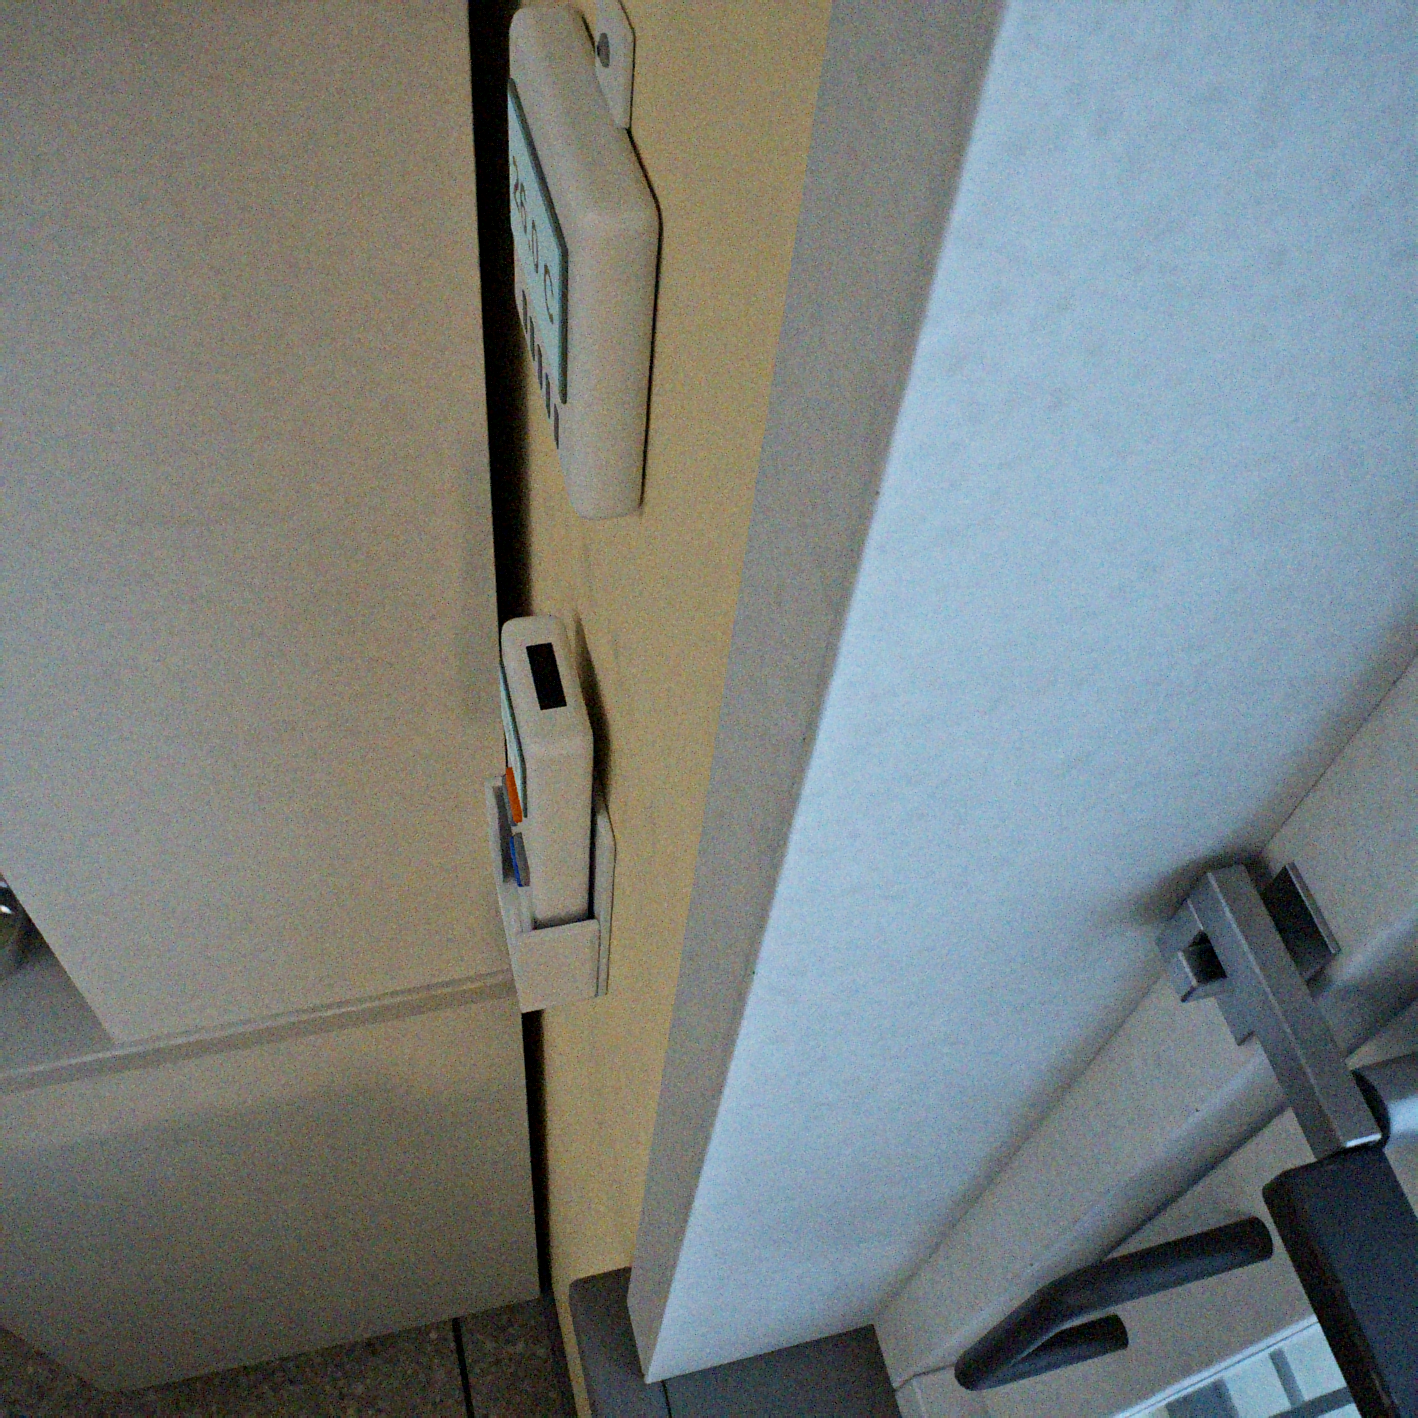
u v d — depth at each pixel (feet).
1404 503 0.559
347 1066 2.845
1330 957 0.773
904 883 0.731
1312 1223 0.687
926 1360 1.668
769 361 0.652
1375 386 0.491
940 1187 1.314
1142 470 0.497
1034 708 0.617
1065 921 0.836
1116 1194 1.115
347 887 2.270
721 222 0.692
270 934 2.329
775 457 0.577
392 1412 4.816
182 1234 3.424
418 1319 4.703
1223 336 0.450
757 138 0.615
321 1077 2.857
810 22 0.528
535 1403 4.878
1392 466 0.535
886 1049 0.942
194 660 1.731
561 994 1.679
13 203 1.183
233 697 1.808
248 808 2.019
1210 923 0.804
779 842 0.674
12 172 1.160
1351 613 0.622
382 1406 4.824
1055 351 0.436
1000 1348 1.117
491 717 1.994
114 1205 3.152
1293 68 0.368
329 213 1.279
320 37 1.140
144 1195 3.147
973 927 0.805
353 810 2.094
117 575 1.579
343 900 2.301
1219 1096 0.933
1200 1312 1.146
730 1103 0.949
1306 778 0.758
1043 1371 1.273
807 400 0.525
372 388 1.460
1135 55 0.353
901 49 0.391
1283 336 0.457
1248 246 0.419
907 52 0.387
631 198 0.800
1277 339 0.458
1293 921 0.800
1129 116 0.368
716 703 0.875
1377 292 0.451
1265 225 0.414
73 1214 3.135
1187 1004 0.945
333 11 1.125
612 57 0.828
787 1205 1.218
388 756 2.005
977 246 0.393
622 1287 1.874
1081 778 0.685
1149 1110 1.020
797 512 0.560
